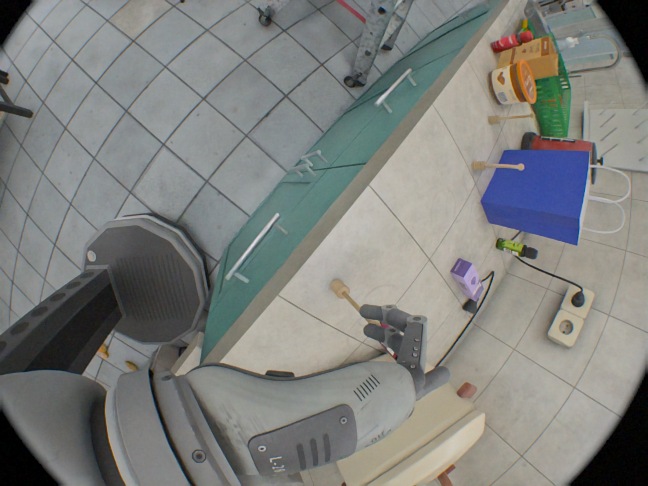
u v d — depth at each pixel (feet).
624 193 0.792
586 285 0.940
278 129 3.359
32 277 2.130
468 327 1.651
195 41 2.529
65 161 2.175
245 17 2.662
